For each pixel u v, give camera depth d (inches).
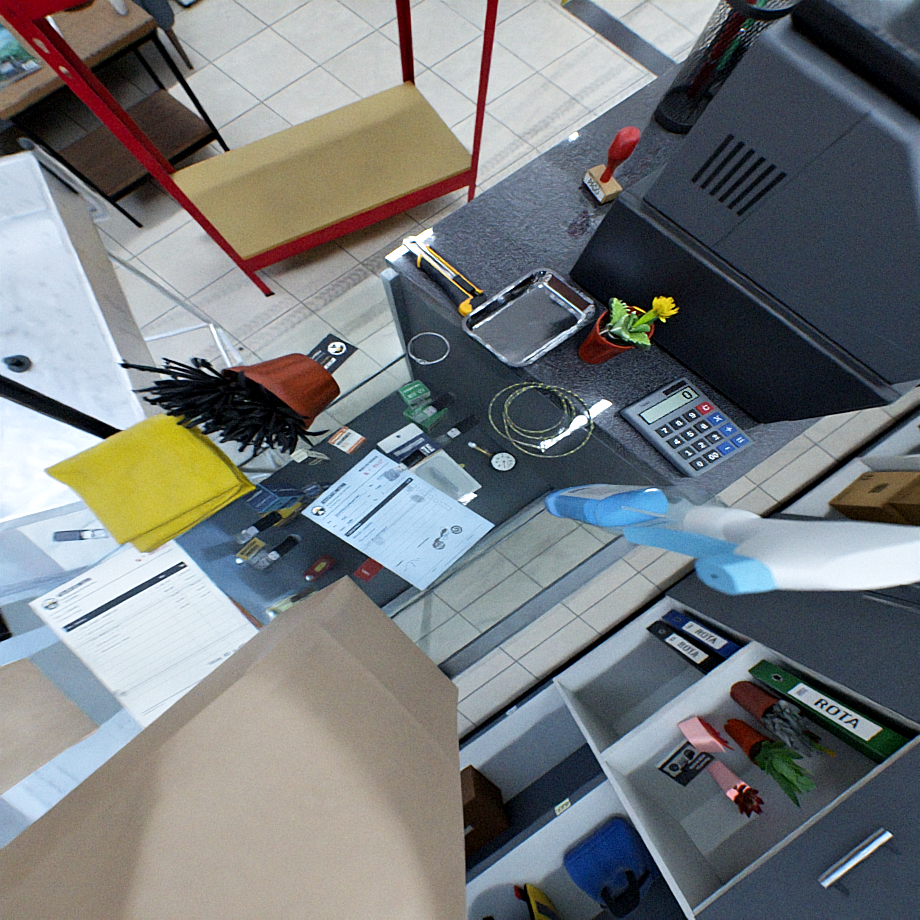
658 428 13.12
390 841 6.09
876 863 17.90
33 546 49.10
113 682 13.07
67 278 23.20
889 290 7.99
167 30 48.83
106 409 22.65
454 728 10.64
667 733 31.93
